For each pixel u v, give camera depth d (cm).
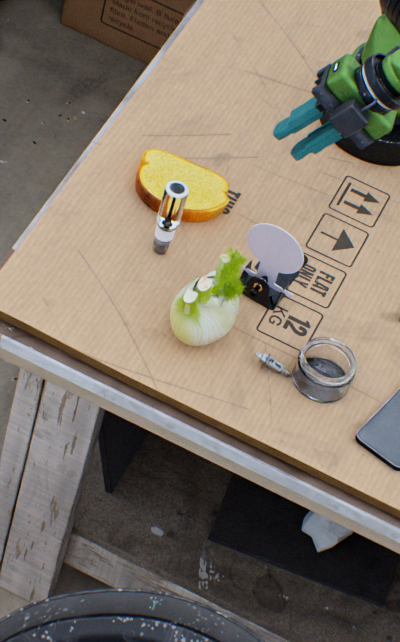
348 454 222.1
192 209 239.0
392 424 225.2
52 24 396.5
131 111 251.9
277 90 261.2
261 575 293.5
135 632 241.0
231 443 222.4
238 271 220.0
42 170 368.2
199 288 219.3
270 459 222.1
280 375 227.8
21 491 284.4
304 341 232.1
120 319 228.1
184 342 225.1
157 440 306.2
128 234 237.5
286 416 223.8
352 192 251.1
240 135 253.7
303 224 245.3
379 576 296.6
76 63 390.2
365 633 290.6
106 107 383.6
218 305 222.4
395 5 242.7
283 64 265.0
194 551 293.7
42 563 295.4
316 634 288.6
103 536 291.9
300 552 296.4
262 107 258.2
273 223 244.2
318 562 295.9
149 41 390.2
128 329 227.3
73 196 239.2
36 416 271.9
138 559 290.8
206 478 303.3
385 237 246.9
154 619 241.7
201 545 294.7
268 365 226.9
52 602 234.2
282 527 298.8
